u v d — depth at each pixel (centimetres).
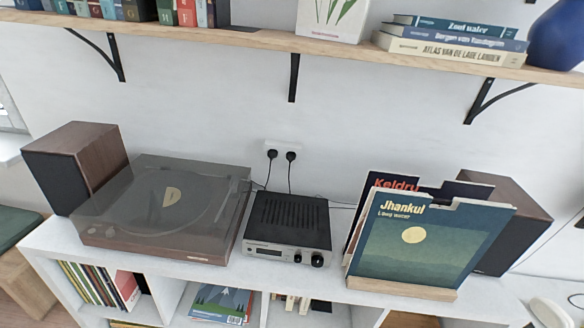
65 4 53.2
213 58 74.9
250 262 71.2
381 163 89.2
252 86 78.5
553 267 110.1
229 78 77.8
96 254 68.5
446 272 63.6
